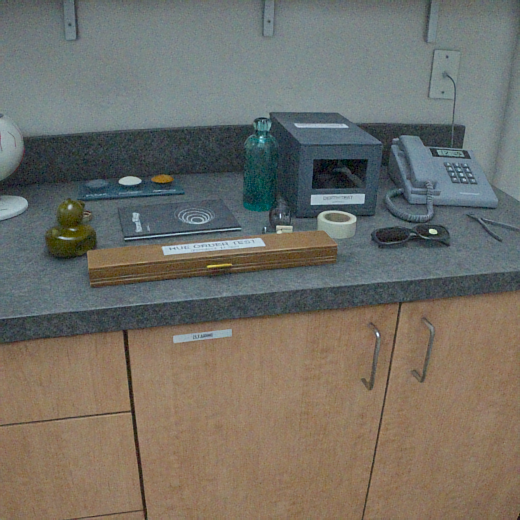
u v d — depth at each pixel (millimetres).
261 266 920
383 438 1110
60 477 967
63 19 1119
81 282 873
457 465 1209
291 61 1278
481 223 1127
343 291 897
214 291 861
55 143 1220
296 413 1024
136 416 945
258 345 937
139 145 1269
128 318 830
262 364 956
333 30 1265
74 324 813
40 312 796
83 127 1237
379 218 1132
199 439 999
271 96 1307
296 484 1111
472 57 1371
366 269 940
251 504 1108
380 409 1071
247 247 915
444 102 1413
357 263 958
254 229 1061
